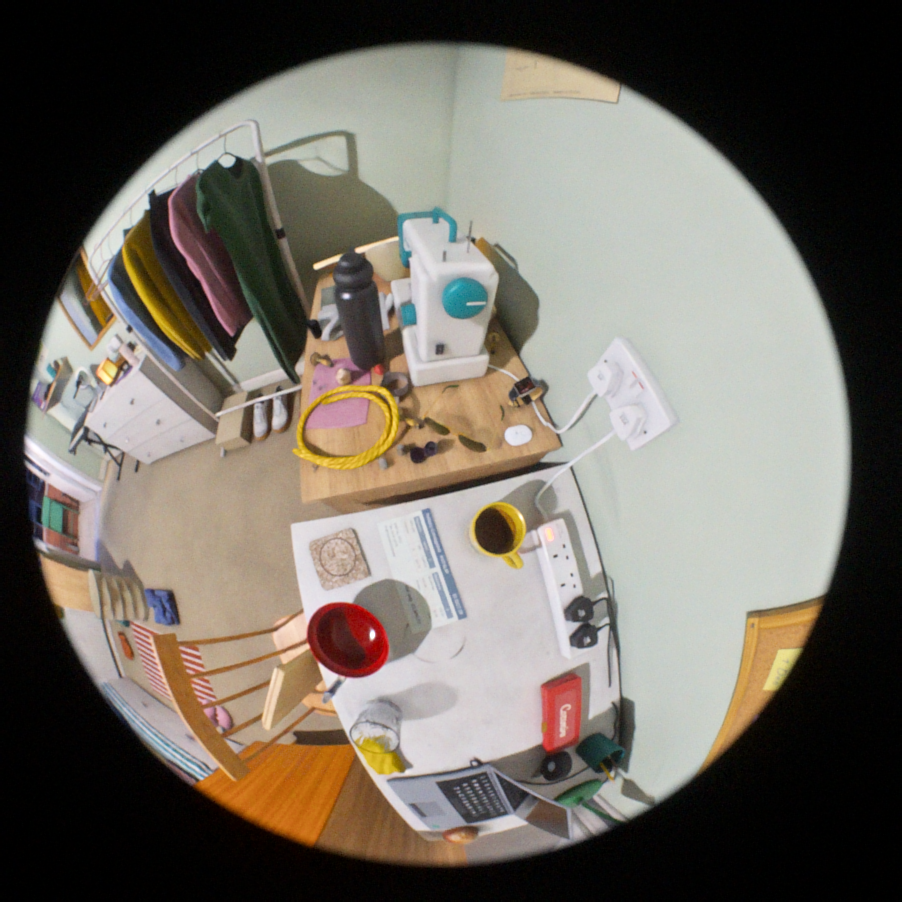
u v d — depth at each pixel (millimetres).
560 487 475
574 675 309
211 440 1272
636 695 245
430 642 358
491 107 177
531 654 348
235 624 865
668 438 251
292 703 305
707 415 181
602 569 428
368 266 352
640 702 224
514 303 570
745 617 88
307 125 223
